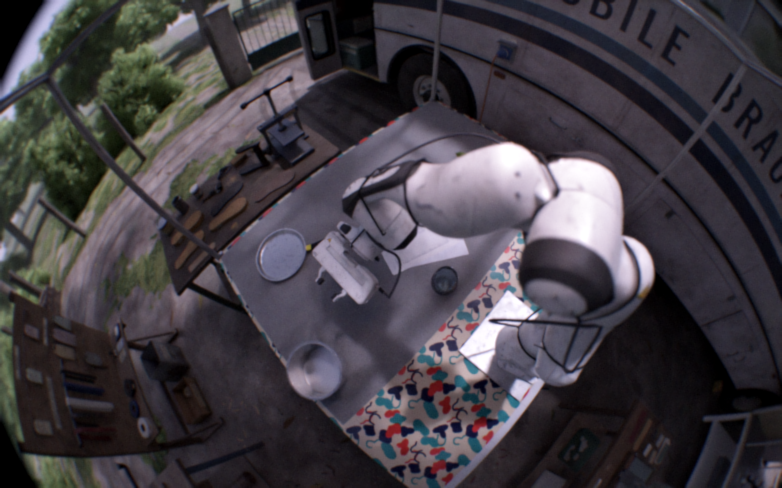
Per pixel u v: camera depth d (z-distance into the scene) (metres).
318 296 0.843
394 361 0.756
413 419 0.679
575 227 0.204
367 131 2.442
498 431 0.657
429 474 0.594
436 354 0.770
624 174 1.167
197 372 1.384
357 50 2.137
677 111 0.671
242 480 0.840
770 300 0.437
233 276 0.865
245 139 2.480
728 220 0.668
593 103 1.056
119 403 0.623
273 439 1.243
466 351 0.765
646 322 1.580
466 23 1.212
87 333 0.640
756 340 0.562
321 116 2.590
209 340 1.507
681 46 0.428
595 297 0.191
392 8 1.424
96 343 0.690
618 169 1.183
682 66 0.495
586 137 1.227
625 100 0.888
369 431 0.658
